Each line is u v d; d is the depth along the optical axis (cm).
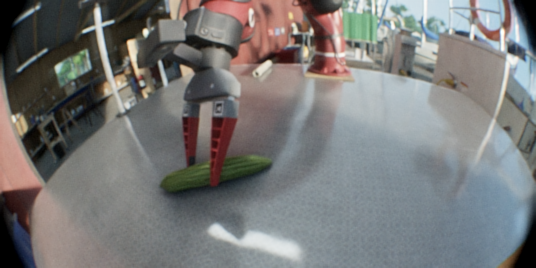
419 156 26.4
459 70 75.9
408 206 18.7
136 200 23.2
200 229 19.8
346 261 14.9
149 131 42.7
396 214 18.3
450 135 29.9
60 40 166.6
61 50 192.7
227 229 19.9
